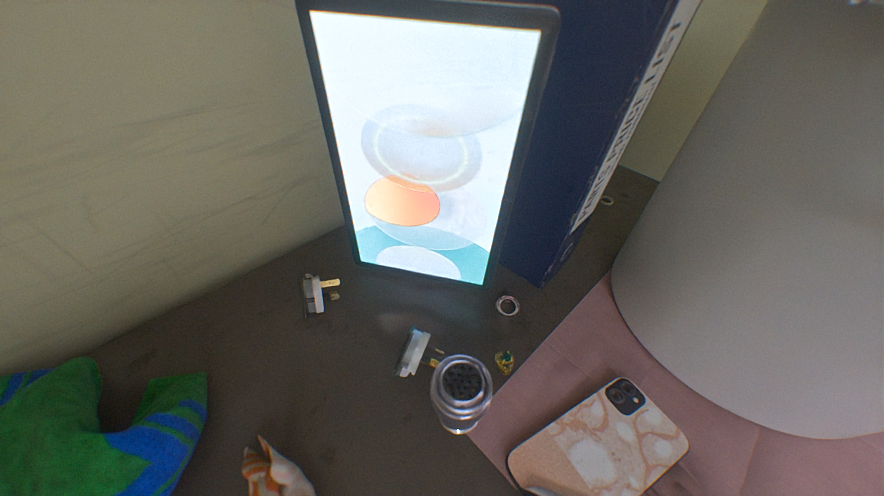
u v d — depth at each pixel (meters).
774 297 0.208
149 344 0.311
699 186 0.241
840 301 0.184
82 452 0.186
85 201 0.258
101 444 0.189
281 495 0.211
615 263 0.379
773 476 0.251
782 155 0.185
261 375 0.294
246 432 0.262
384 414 0.274
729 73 0.232
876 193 0.156
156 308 0.347
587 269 0.396
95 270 0.289
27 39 0.197
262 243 0.392
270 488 0.210
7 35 0.192
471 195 0.277
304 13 0.205
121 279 0.308
